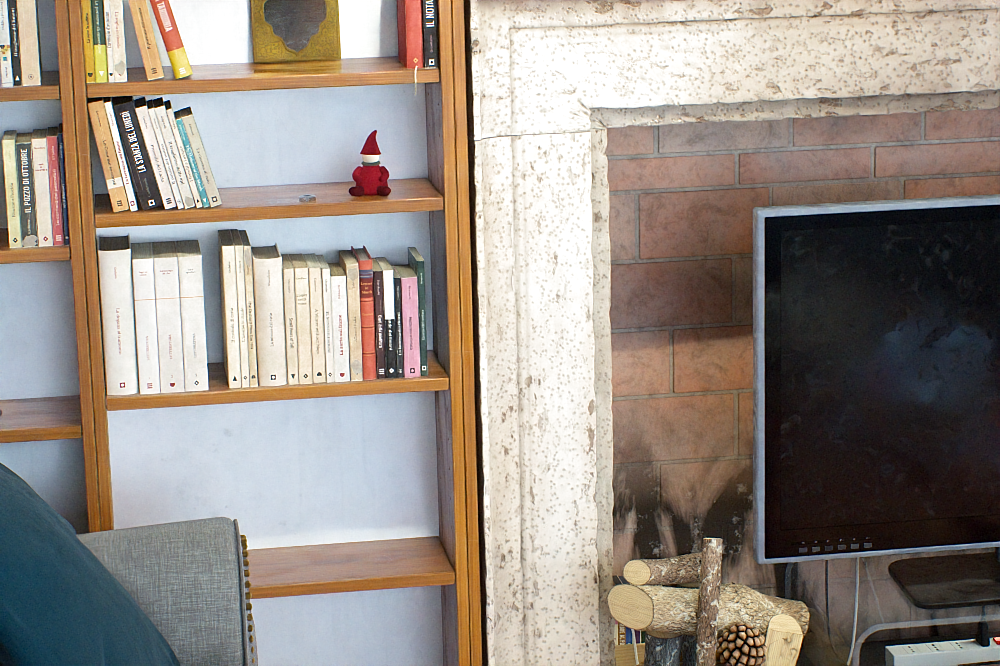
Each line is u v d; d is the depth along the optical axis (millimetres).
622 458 4674
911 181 4645
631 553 4720
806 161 4604
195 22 4036
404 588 4302
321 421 4214
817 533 4110
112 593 3357
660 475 4694
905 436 4099
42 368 4119
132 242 4097
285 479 4226
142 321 3935
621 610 4038
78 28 3802
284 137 4099
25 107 4022
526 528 4131
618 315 4612
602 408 4133
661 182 4570
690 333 4641
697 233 4601
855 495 4108
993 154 4658
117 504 4189
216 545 3624
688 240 4601
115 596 3359
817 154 4605
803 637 4165
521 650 4175
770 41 4017
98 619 3261
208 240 4116
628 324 4619
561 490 4127
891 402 4082
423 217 4165
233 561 3610
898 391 4079
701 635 4013
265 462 4214
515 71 3962
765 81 4031
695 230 4599
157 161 3889
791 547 4108
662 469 4692
